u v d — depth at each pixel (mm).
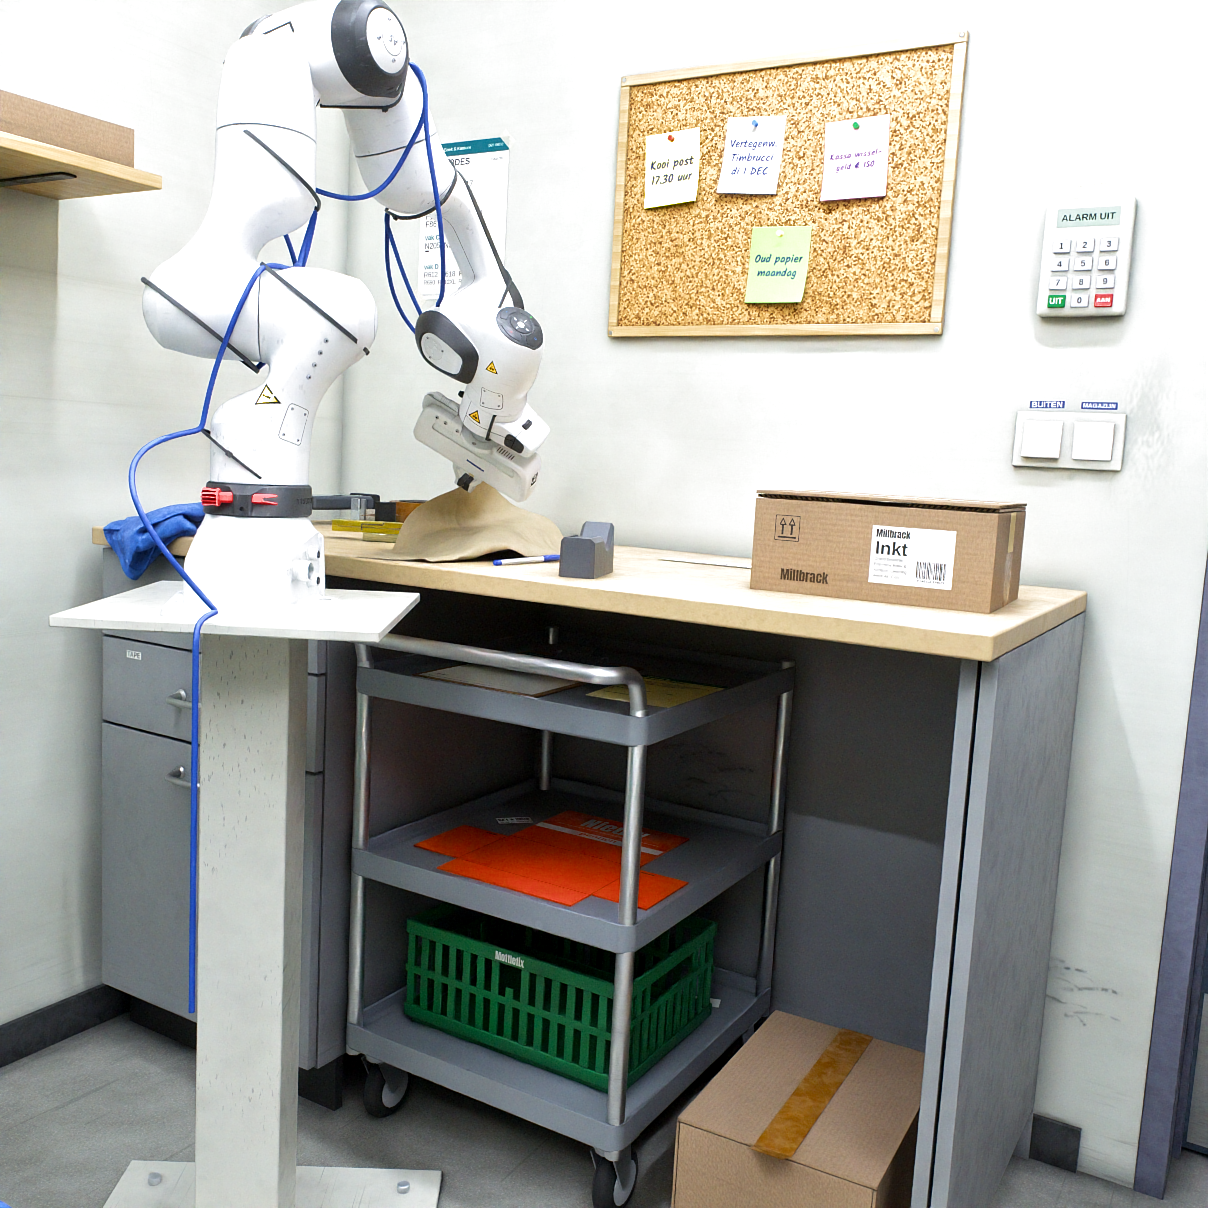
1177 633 1684
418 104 1459
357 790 1759
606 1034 1665
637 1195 1695
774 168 1931
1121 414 1693
